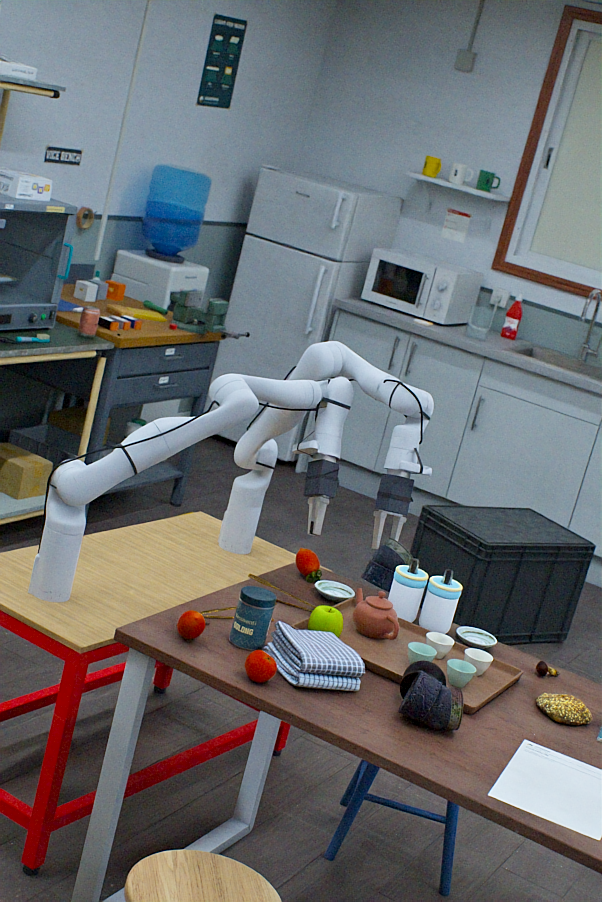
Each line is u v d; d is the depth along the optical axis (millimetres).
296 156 7560
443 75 7150
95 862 3013
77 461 3289
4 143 5552
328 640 2922
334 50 7419
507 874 3803
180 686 4428
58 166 5883
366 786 3627
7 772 3682
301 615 3197
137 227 6516
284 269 7017
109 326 5405
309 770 4099
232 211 7186
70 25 5656
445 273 6791
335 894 3504
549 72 6872
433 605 3260
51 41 5590
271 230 7028
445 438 6741
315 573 3427
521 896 3711
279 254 7021
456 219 7200
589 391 6382
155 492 6266
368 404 6914
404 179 7313
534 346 6949
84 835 3485
